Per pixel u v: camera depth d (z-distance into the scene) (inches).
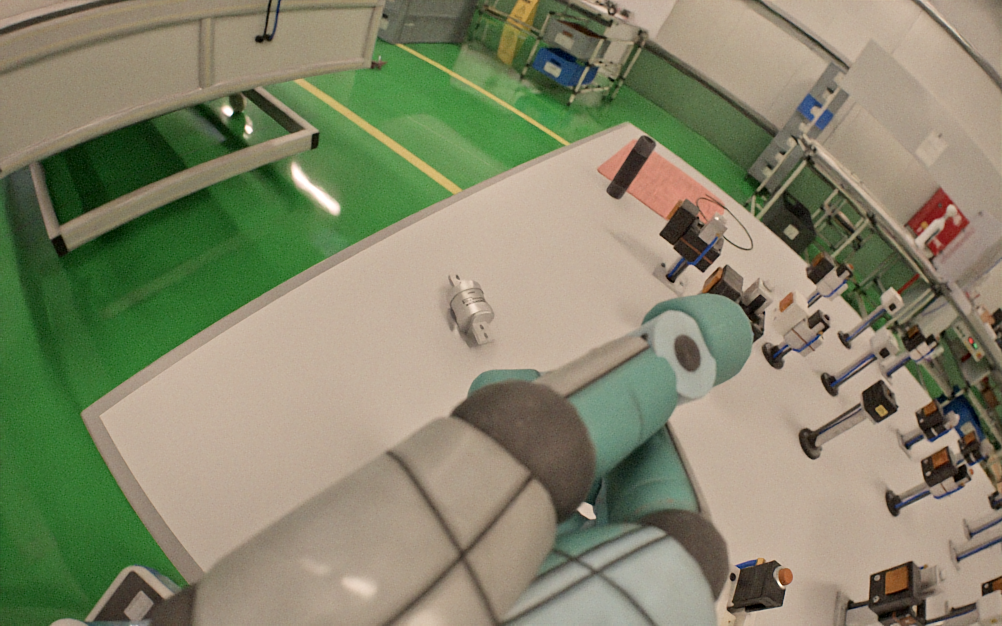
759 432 14.82
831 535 12.52
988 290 123.32
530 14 207.60
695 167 152.22
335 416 9.57
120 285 40.37
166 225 48.64
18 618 14.78
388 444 9.65
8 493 20.79
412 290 13.05
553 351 13.59
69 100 21.98
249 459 8.05
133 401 7.50
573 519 4.88
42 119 20.51
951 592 12.42
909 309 98.89
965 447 19.14
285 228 57.02
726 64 175.84
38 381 28.73
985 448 17.74
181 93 32.06
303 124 60.22
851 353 23.96
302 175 65.69
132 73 26.11
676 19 177.01
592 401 2.59
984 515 19.69
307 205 61.64
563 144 112.59
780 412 16.20
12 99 16.85
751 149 187.42
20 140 19.48
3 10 12.55
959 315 84.67
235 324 9.95
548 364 13.15
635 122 159.49
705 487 12.13
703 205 27.91
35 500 22.31
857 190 92.60
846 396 19.82
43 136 21.45
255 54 36.75
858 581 11.34
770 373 17.80
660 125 174.42
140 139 56.42
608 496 3.11
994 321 82.69
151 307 40.87
